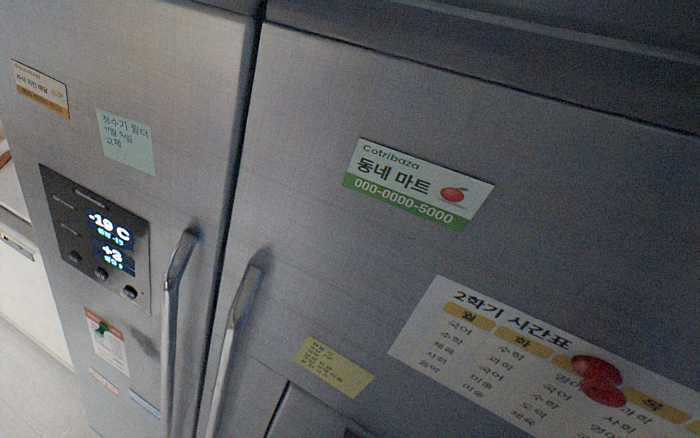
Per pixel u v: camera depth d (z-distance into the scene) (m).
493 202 0.283
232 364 0.486
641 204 0.240
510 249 0.294
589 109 0.231
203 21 0.333
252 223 0.426
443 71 0.259
